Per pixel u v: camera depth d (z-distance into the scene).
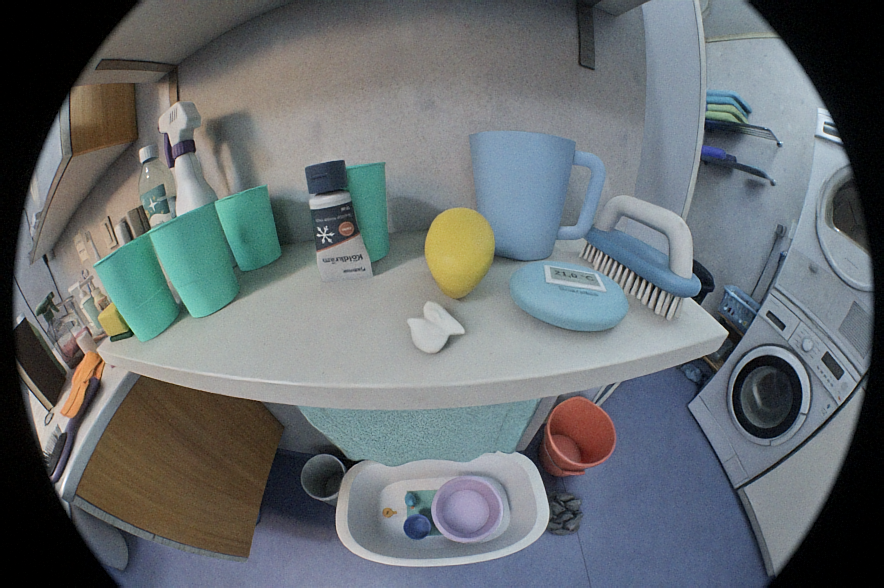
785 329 0.337
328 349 0.136
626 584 0.322
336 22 0.148
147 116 0.130
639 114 0.220
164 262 0.121
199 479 0.270
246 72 0.161
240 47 0.133
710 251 1.094
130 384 0.177
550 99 0.225
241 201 0.198
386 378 0.119
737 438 0.496
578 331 0.145
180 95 0.140
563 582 0.411
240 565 0.363
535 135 0.159
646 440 0.815
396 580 0.468
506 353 0.132
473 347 0.137
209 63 0.129
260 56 0.153
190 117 0.128
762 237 0.626
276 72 0.175
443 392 0.120
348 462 0.850
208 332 0.146
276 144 0.235
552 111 0.235
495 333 0.147
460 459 0.537
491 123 0.248
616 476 0.715
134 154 0.156
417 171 0.282
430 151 0.267
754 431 0.401
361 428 0.430
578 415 0.853
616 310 0.130
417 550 0.523
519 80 0.212
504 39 0.178
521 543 0.453
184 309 0.176
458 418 0.429
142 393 0.201
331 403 0.124
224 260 0.172
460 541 0.513
